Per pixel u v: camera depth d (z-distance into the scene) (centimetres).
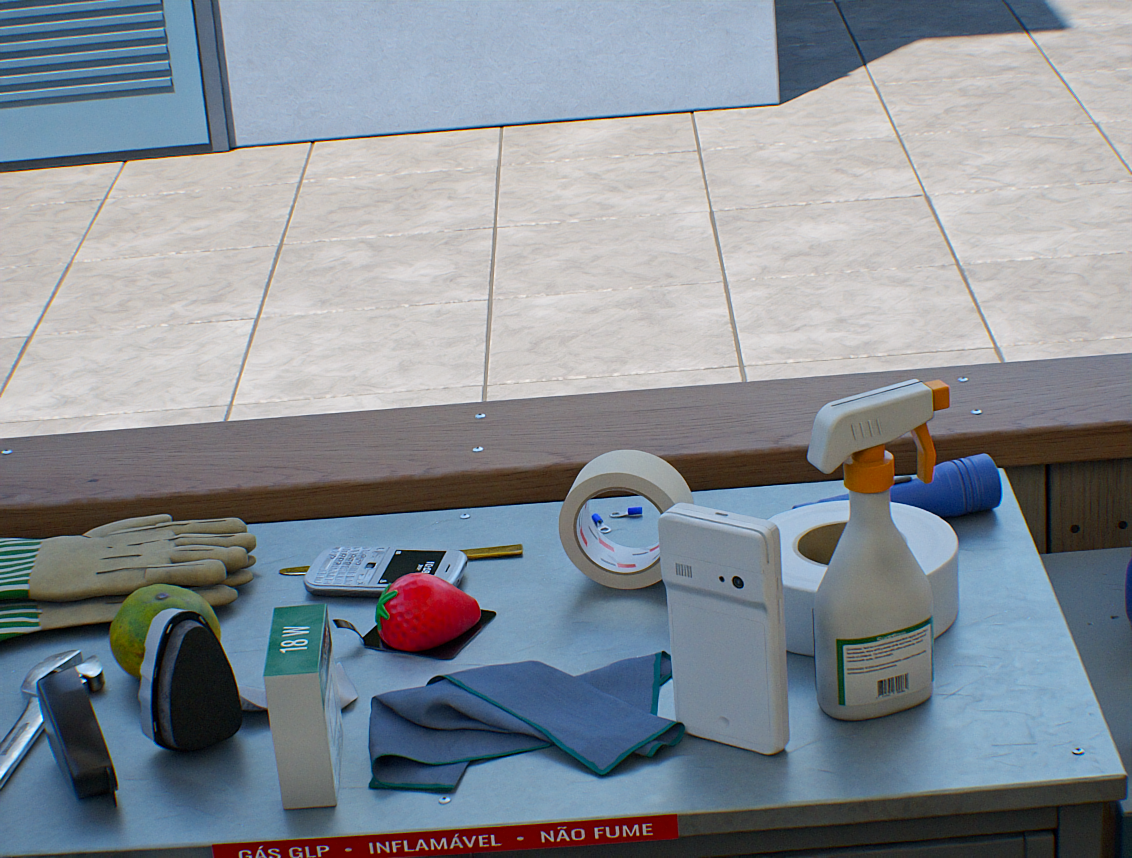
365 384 511.8
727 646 166.3
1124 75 683.8
